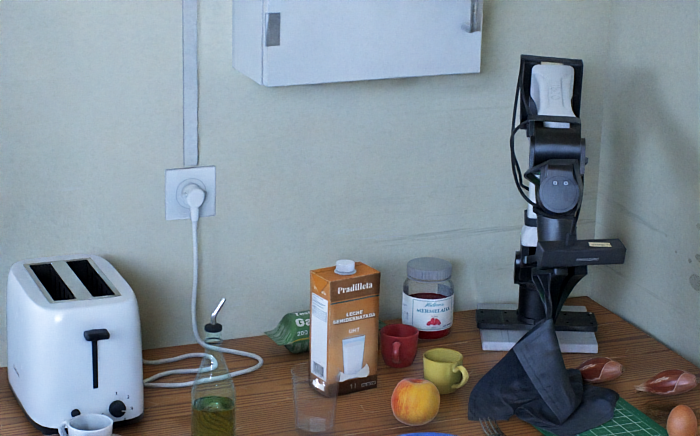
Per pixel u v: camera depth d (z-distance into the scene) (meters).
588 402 2.611
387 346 2.736
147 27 2.673
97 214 2.730
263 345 2.832
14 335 2.549
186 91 2.719
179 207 2.773
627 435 2.511
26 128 2.647
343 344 2.615
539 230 2.525
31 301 2.457
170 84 2.714
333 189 2.872
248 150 2.795
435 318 2.850
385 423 2.542
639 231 2.949
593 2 2.954
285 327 2.787
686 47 2.763
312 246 2.888
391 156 2.895
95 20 2.639
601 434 2.513
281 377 2.703
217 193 2.796
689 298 2.823
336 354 2.614
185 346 2.821
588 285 3.118
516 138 2.975
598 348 2.849
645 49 2.877
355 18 2.625
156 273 2.797
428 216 2.954
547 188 2.448
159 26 2.680
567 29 2.951
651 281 2.928
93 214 2.728
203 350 2.805
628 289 3.001
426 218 2.954
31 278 2.546
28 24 2.603
